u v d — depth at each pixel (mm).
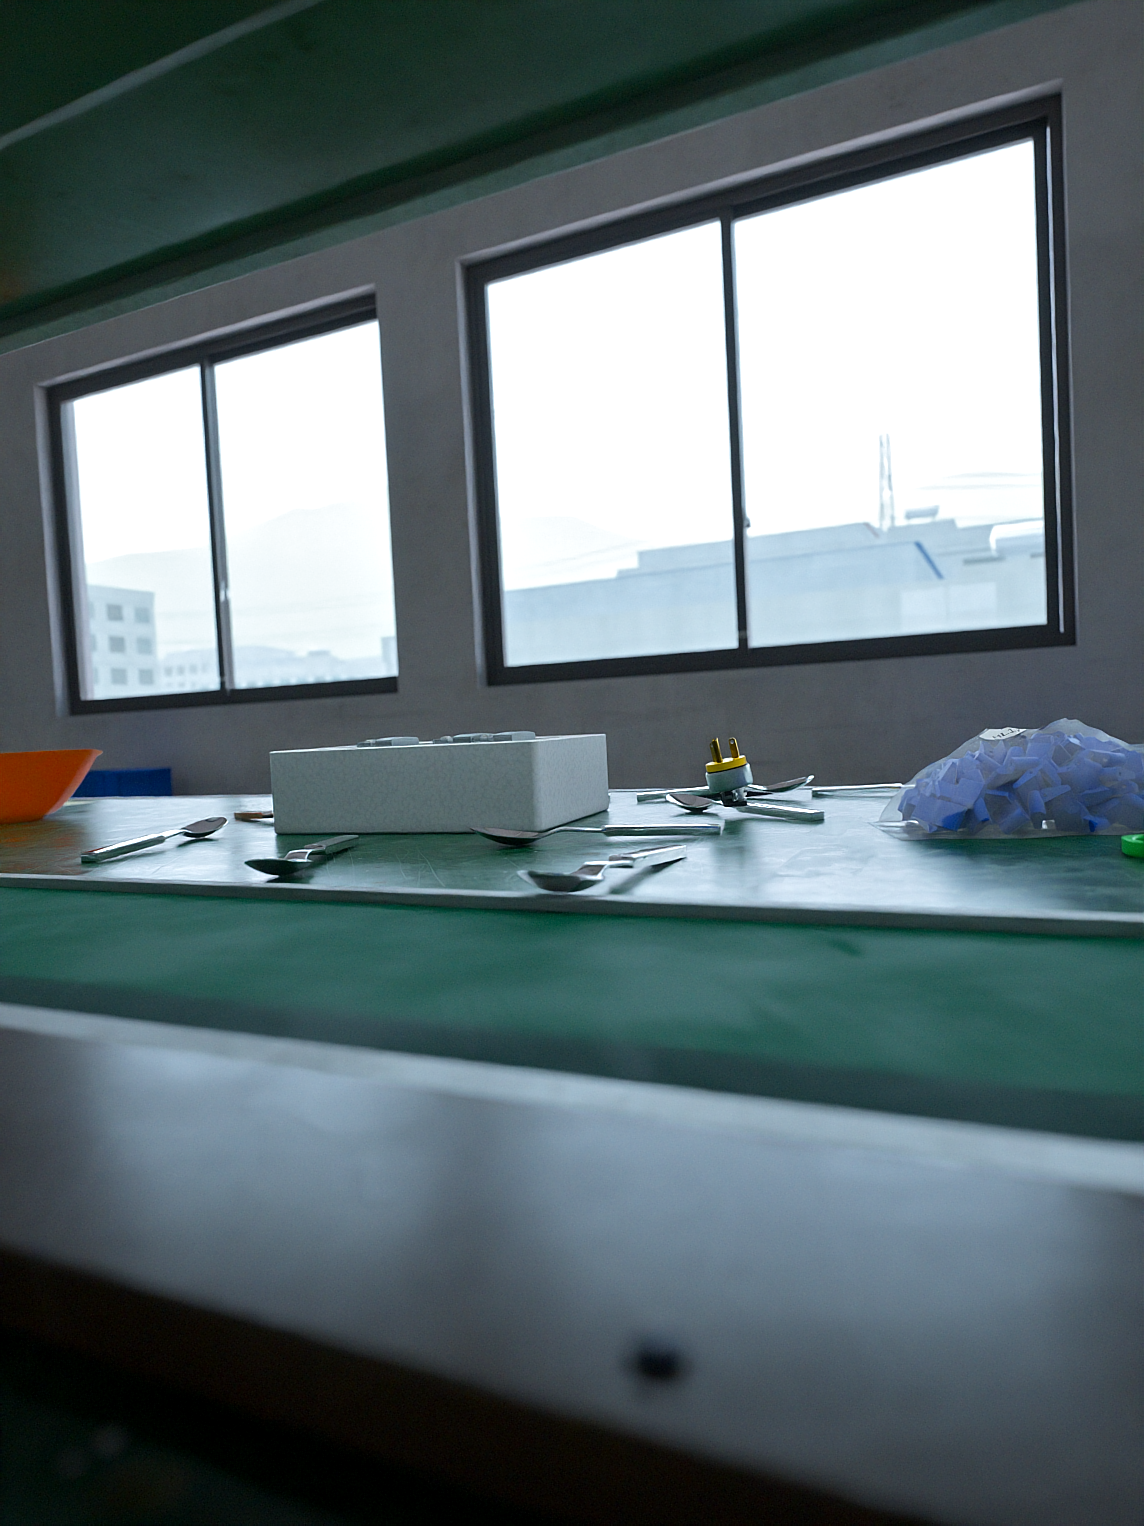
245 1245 145
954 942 356
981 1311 120
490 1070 219
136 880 580
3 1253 148
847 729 3375
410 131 367
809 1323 120
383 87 341
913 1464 97
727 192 3520
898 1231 140
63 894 578
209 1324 129
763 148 3382
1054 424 3154
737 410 3558
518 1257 138
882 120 3210
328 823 845
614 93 350
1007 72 3043
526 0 303
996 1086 221
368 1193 159
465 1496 111
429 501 4061
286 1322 125
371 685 4338
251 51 320
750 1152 167
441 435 4017
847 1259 133
